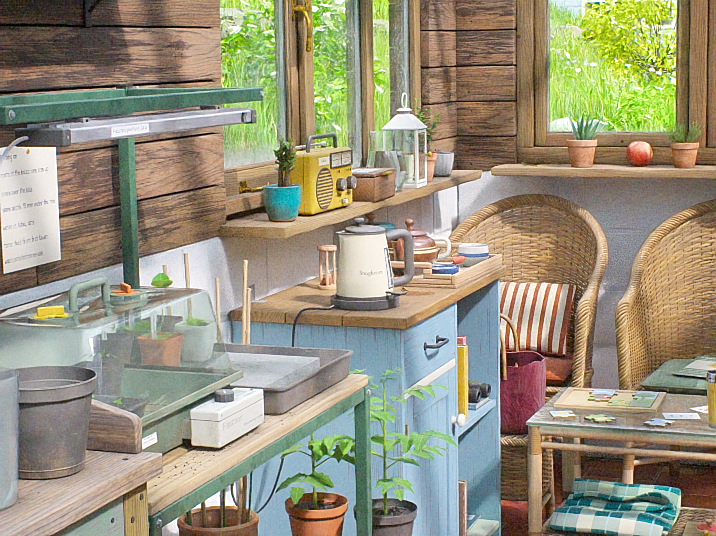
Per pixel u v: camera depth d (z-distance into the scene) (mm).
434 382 3714
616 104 7723
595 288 4743
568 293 5023
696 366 4660
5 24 2756
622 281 5155
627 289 4701
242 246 3664
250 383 2716
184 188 3374
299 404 2717
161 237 3278
